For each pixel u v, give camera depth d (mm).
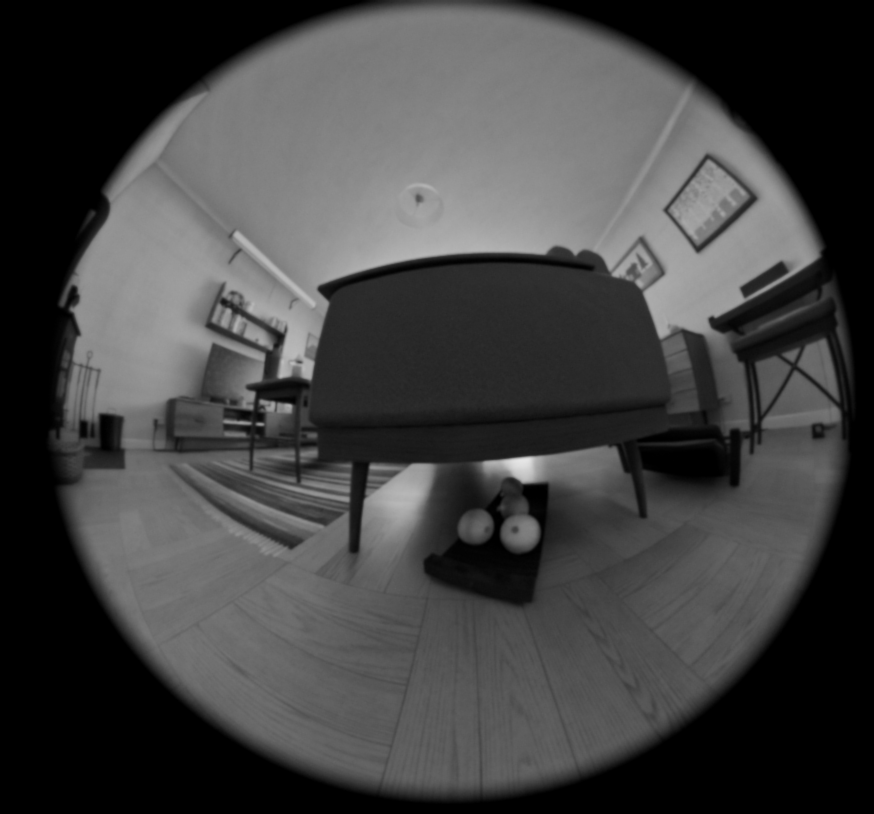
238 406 1229
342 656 68
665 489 317
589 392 255
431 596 189
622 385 252
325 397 278
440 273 302
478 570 202
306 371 2661
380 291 303
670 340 762
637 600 87
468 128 563
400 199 1247
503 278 293
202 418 778
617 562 172
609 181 725
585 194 978
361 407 271
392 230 1629
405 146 702
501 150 742
